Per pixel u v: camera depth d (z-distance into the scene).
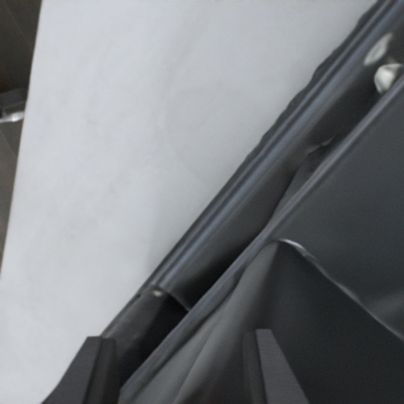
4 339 0.354
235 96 0.275
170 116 0.286
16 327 0.349
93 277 0.324
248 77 0.271
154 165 0.295
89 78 0.292
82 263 0.323
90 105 0.296
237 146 0.281
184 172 0.292
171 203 0.299
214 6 0.266
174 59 0.278
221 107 0.278
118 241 0.313
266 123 0.274
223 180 0.288
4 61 1.210
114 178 0.304
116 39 0.283
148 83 0.284
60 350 0.344
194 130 0.285
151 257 0.311
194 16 0.269
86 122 0.299
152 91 0.285
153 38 0.278
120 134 0.296
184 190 0.295
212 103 0.279
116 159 0.300
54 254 0.327
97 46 0.286
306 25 0.257
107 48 0.285
